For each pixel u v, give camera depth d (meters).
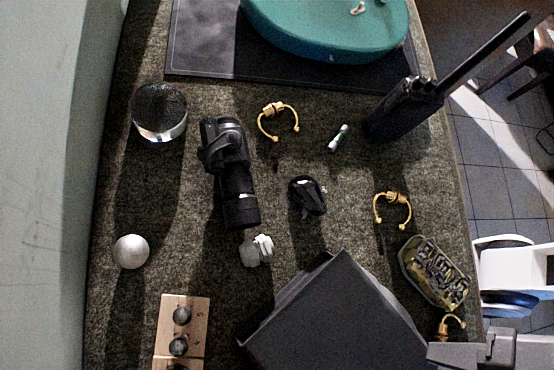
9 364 0.196
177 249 0.399
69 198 0.321
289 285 0.412
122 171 0.412
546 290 0.548
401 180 0.502
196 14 0.507
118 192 0.403
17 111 0.217
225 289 0.398
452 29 0.951
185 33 0.491
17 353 0.210
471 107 1.708
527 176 1.664
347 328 0.340
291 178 0.462
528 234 1.546
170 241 0.400
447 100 1.676
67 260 0.316
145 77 0.458
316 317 0.336
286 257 0.426
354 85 0.533
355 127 0.512
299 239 0.438
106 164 0.410
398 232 0.474
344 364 0.328
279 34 0.485
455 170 0.534
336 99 0.520
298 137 0.484
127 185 0.408
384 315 0.353
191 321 0.364
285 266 0.423
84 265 0.364
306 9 0.496
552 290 0.535
